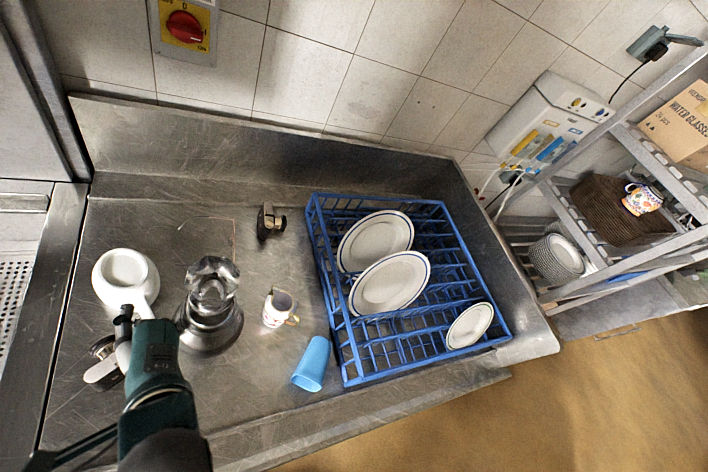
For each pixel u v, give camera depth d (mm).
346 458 1351
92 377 461
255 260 746
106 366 475
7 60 455
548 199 1274
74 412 475
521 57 812
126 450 262
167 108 638
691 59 901
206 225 743
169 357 355
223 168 803
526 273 1394
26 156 591
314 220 896
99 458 459
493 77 845
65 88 586
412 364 657
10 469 420
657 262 1283
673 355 3007
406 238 808
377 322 779
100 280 530
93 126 614
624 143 1047
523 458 1711
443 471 1493
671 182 945
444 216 1079
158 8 462
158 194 736
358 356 615
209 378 573
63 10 489
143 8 514
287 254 793
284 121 786
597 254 1121
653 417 2366
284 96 724
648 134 1078
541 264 1377
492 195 1473
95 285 531
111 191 692
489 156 1176
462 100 888
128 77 599
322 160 877
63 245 595
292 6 570
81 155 644
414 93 820
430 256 978
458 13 665
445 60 758
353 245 761
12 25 439
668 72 945
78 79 579
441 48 727
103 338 502
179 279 648
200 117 663
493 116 984
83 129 614
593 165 1486
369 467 1369
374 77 745
